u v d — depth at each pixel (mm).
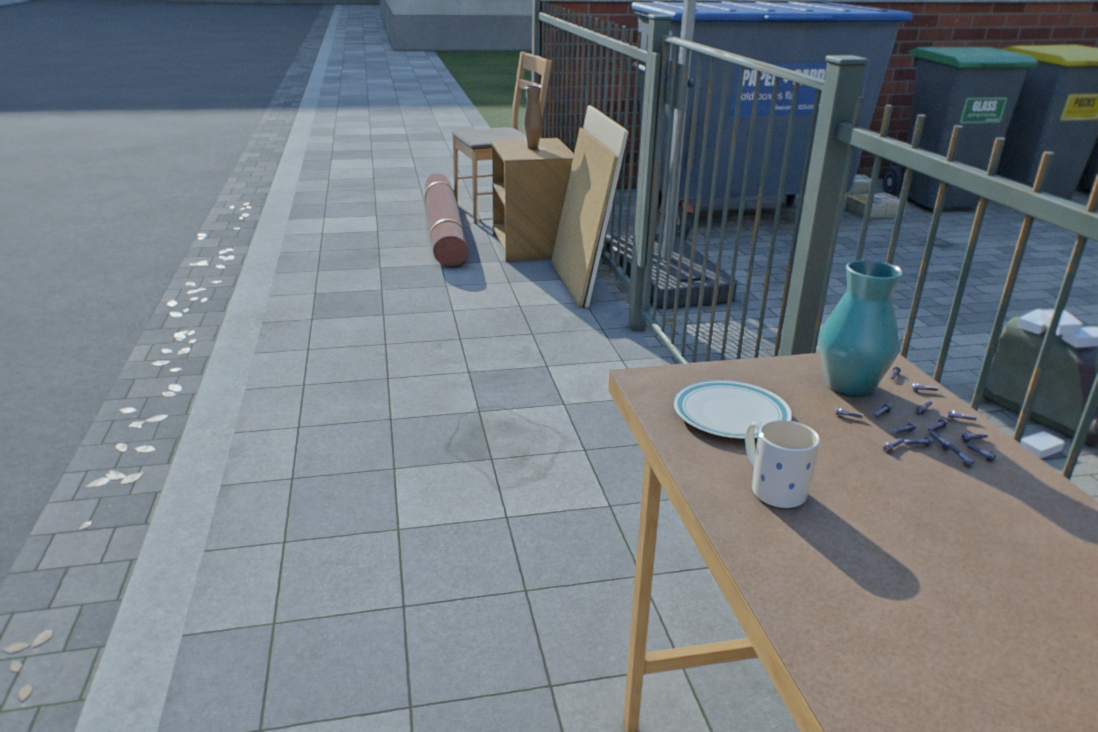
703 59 4107
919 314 3666
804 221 1990
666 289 3100
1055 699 856
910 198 5264
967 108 4796
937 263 4277
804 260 2004
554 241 4198
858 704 844
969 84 4727
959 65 4647
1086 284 4032
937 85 4878
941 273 4143
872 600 980
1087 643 926
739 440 1295
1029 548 1072
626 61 5161
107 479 2441
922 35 5471
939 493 1177
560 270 4005
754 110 2285
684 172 4392
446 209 4394
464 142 4680
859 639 924
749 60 2280
